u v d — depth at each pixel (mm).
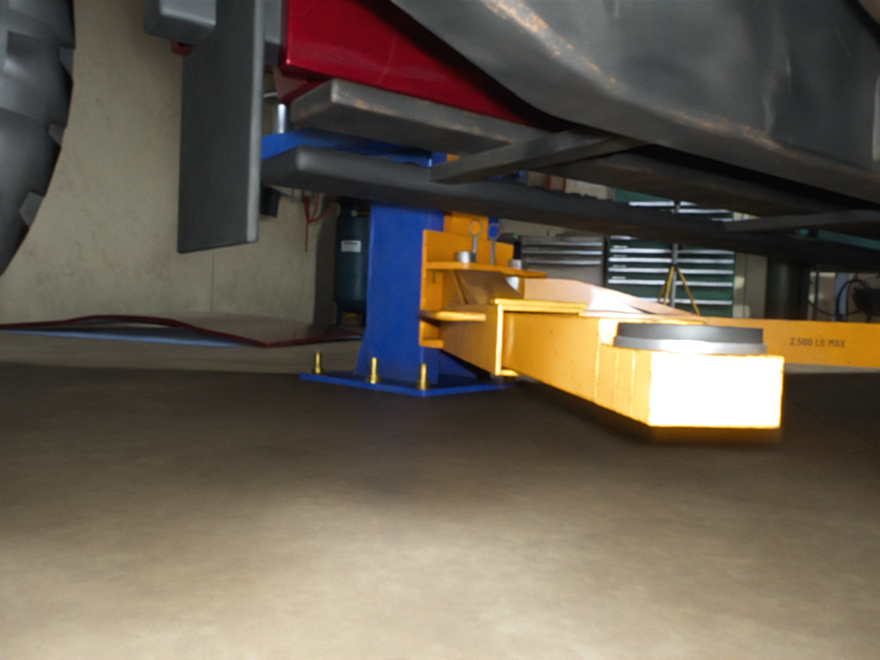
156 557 544
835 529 699
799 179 745
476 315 1073
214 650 403
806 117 639
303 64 784
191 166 823
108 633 418
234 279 5784
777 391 514
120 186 4507
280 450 960
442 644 423
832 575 569
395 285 1777
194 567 527
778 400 515
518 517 693
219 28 743
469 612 469
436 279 1697
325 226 7323
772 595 521
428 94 881
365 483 801
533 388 1907
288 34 773
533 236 6421
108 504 677
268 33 790
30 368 1861
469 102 918
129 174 4578
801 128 635
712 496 810
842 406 1796
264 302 6249
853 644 446
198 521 637
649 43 511
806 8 630
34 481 748
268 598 478
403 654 408
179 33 777
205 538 592
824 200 1386
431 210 1718
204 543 580
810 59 638
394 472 860
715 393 509
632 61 501
